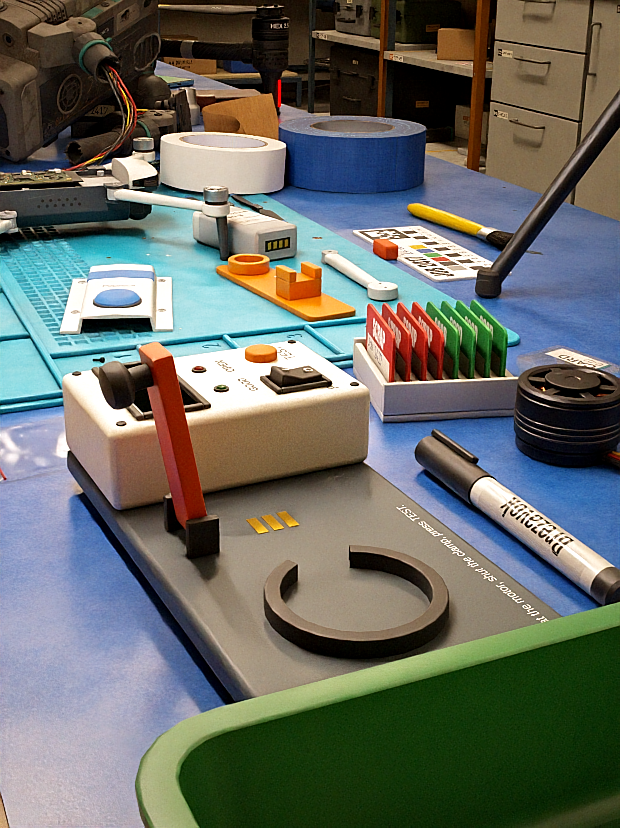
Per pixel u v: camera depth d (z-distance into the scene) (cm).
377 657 34.9
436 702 27.8
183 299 73.6
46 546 44.3
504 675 28.5
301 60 794.6
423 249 86.7
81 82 120.4
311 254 84.5
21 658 37.4
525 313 72.9
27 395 57.1
